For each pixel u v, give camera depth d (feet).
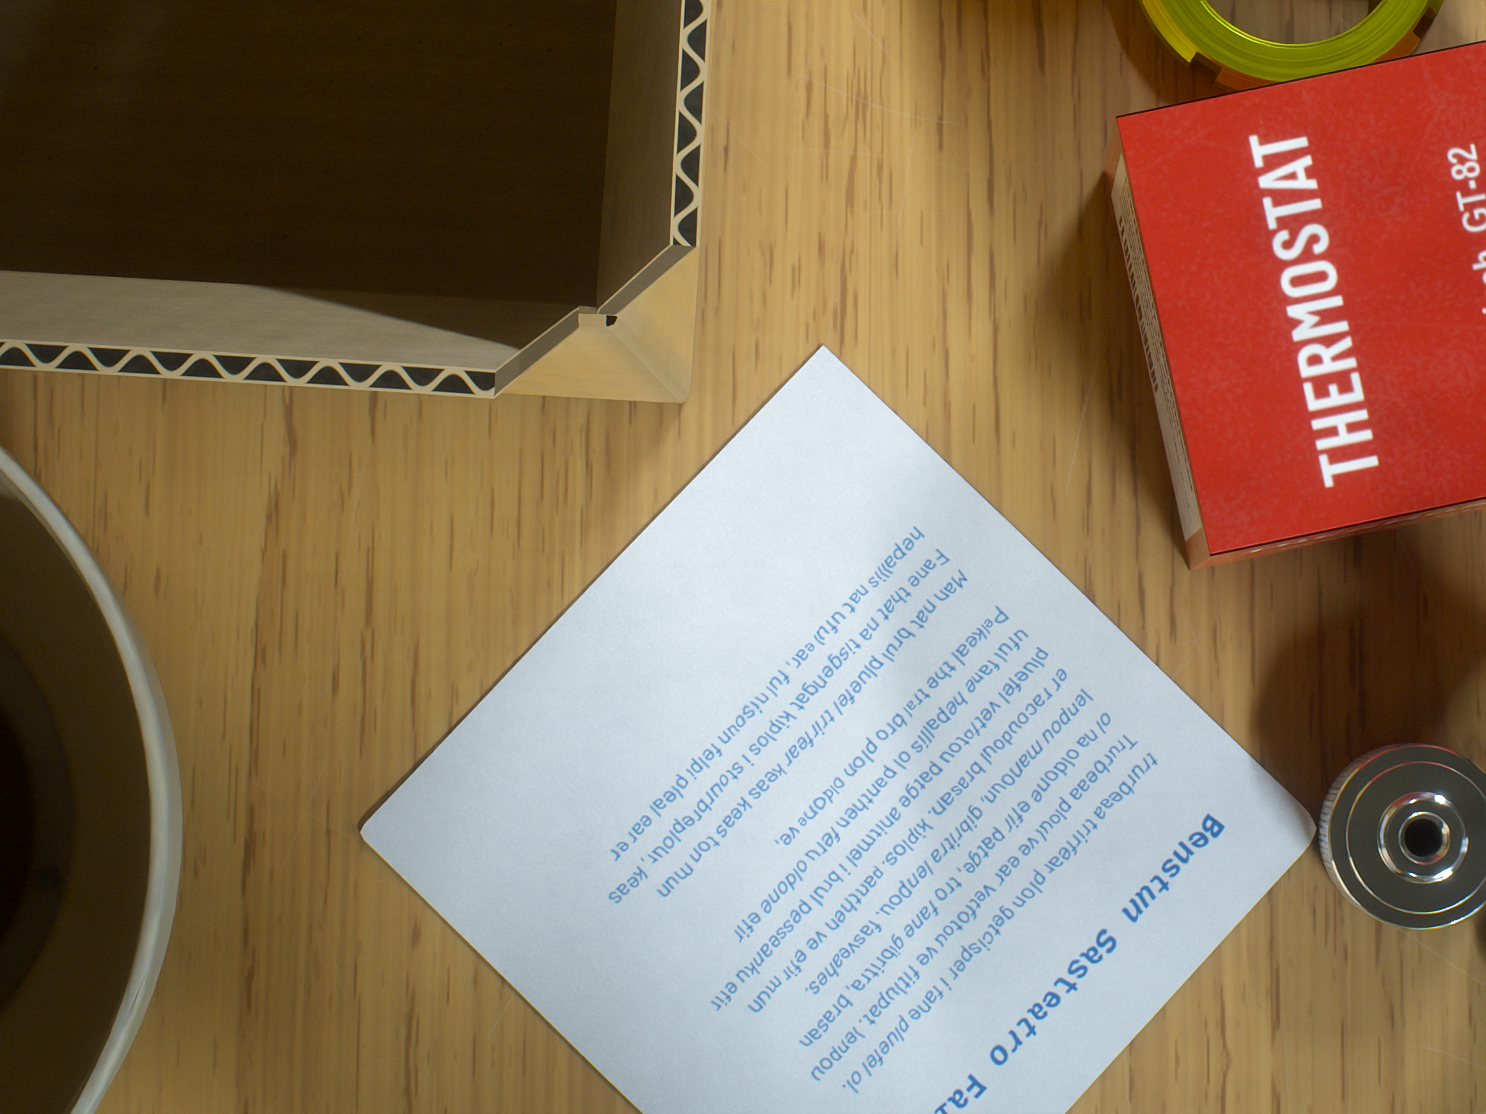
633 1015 2.345
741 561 2.380
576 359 2.101
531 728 2.368
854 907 2.353
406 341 1.696
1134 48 2.422
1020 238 2.407
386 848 2.358
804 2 2.427
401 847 2.358
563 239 2.394
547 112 2.404
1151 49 2.422
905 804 2.360
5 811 2.333
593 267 2.391
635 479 2.389
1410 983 2.347
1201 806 2.359
